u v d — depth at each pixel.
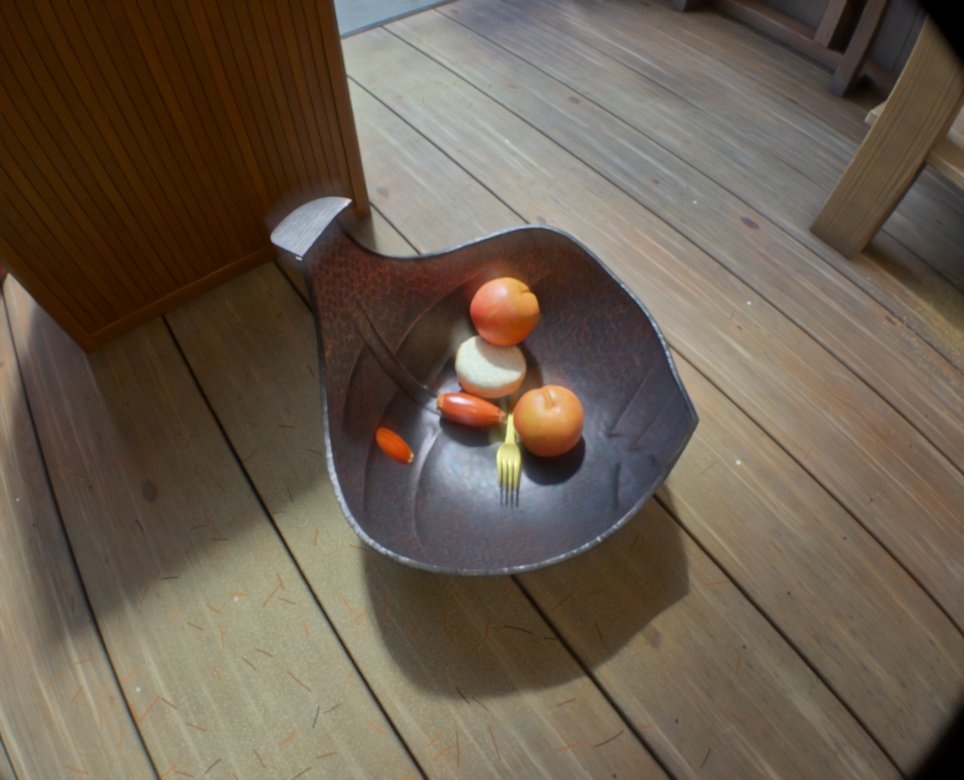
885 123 0.650
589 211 0.870
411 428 0.656
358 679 0.522
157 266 0.717
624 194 0.892
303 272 0.490
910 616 0.528
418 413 0.670
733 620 0.541
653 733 0.488
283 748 0.488
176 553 0.591
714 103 1.045
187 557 0.589
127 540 0.599
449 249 0.646
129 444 0.665
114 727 0.494
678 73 1.108
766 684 0.505
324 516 0.612
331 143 0.741
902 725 0.468
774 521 0.595
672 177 0.915
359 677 0.525
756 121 1.012
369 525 0.490
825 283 0.783
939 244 0.833
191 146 0.625
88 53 0.483
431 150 0.964
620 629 0.541
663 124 1.001
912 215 0.871
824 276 0.791
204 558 0.588
